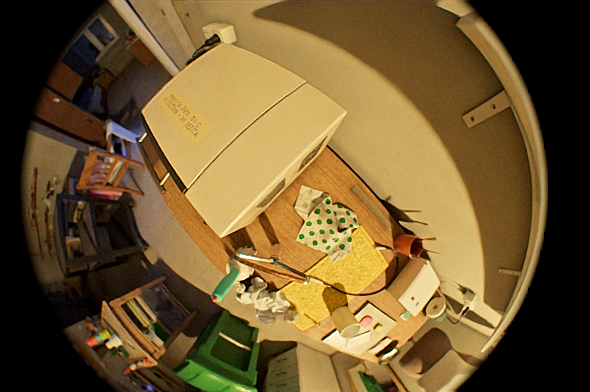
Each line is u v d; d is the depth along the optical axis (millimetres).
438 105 119
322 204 420
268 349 1058
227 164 217
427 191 255
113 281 1096
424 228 344
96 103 1083
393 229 427
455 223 208
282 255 423
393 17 65
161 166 455
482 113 55
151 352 340
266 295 372
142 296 672
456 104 90
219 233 206
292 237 429
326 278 409
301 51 233
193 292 1140
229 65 242
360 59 167
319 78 275
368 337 358
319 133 221
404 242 364
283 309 386
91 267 499
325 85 281
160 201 1241
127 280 1118
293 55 257
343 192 442
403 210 396
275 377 660
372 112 247
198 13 218
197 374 323
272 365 847
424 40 63
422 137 187
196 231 430
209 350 539
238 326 1018
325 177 447
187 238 1203
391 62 132
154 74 1477
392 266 412
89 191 814
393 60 126
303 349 978
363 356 356
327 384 538
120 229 1013
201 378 311
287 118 224
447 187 192
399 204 395
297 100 228
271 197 319
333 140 448
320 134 222
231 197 211
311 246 424
